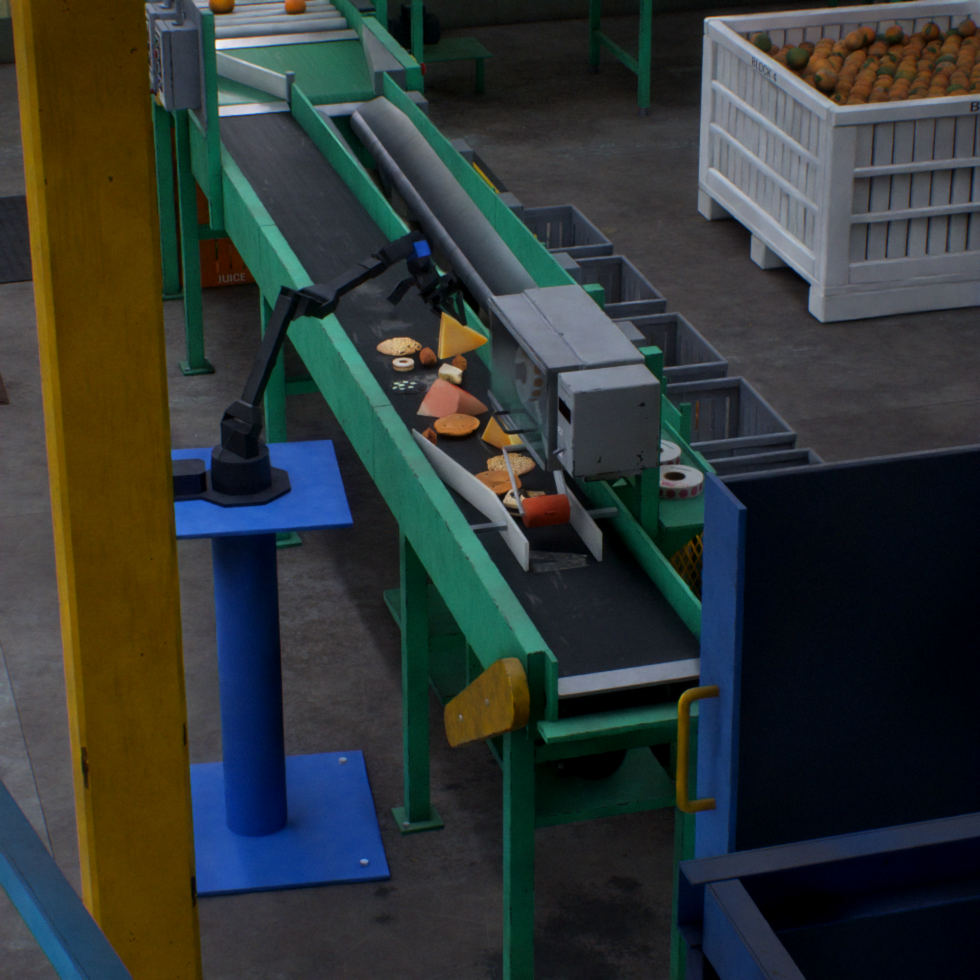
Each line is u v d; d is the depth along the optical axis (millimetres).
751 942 2217
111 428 4345
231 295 9007
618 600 5062
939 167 8645
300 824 5927
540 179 10146
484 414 5904
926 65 9210
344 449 7834
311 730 6332
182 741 4625
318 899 5677
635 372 5014
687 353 7511
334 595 6974
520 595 5083
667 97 11143
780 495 3573
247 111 8077
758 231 9219
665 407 5893
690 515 5244
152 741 4608
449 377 6050
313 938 5545
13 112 10956
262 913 5629
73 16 4049
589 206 9854
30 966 5454
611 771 5122
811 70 9160
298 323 6507
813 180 8730
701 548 5800
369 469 5895
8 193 9999
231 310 8877
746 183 9333
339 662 6640
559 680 4785
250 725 5759
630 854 5836
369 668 6611
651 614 5008
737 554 3485
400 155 7747
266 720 5766
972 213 8771
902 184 8652
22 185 10086
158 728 4601
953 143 8646
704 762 3720
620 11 12347
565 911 5635
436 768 6171
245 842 5860
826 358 8482
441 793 6070
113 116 4131
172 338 8646
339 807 5992
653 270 9226
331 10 9004
